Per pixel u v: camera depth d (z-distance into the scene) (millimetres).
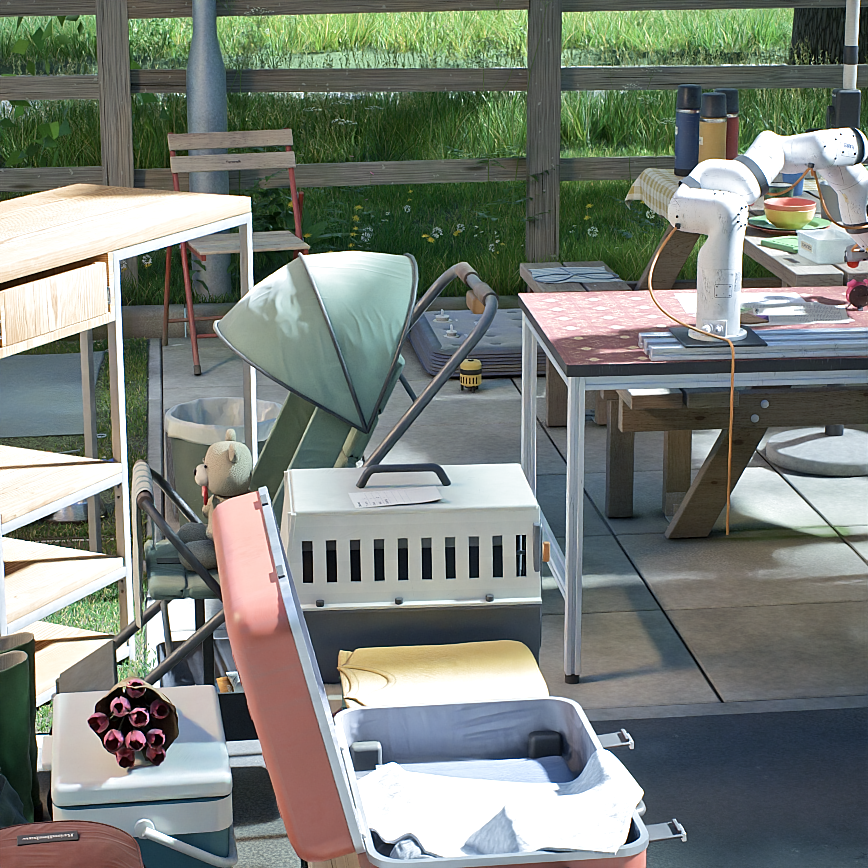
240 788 4402
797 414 5845
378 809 3081
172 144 7865
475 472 3867
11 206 5172
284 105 12628
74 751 3632
